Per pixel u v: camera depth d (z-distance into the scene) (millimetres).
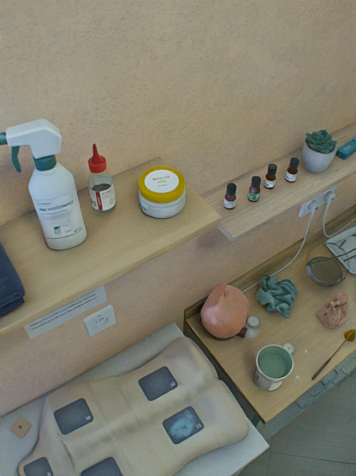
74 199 593
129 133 731
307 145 1009
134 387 1056
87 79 613
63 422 970
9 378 997
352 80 1034
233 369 1214
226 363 1228
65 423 968
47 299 589
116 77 641
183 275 1163
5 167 627
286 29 780
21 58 532
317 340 1271
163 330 1284
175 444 957
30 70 551
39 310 577
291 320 1323
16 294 566
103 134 699
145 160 797
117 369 1197
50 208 581
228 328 1195
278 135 998
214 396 1020
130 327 1180
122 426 979
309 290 1399
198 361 1086
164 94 719
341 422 1864
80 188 747
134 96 685
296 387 1169
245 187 980
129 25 593
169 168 705
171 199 666
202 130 834
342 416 1885
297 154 1066
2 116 570
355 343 1258
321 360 1224
